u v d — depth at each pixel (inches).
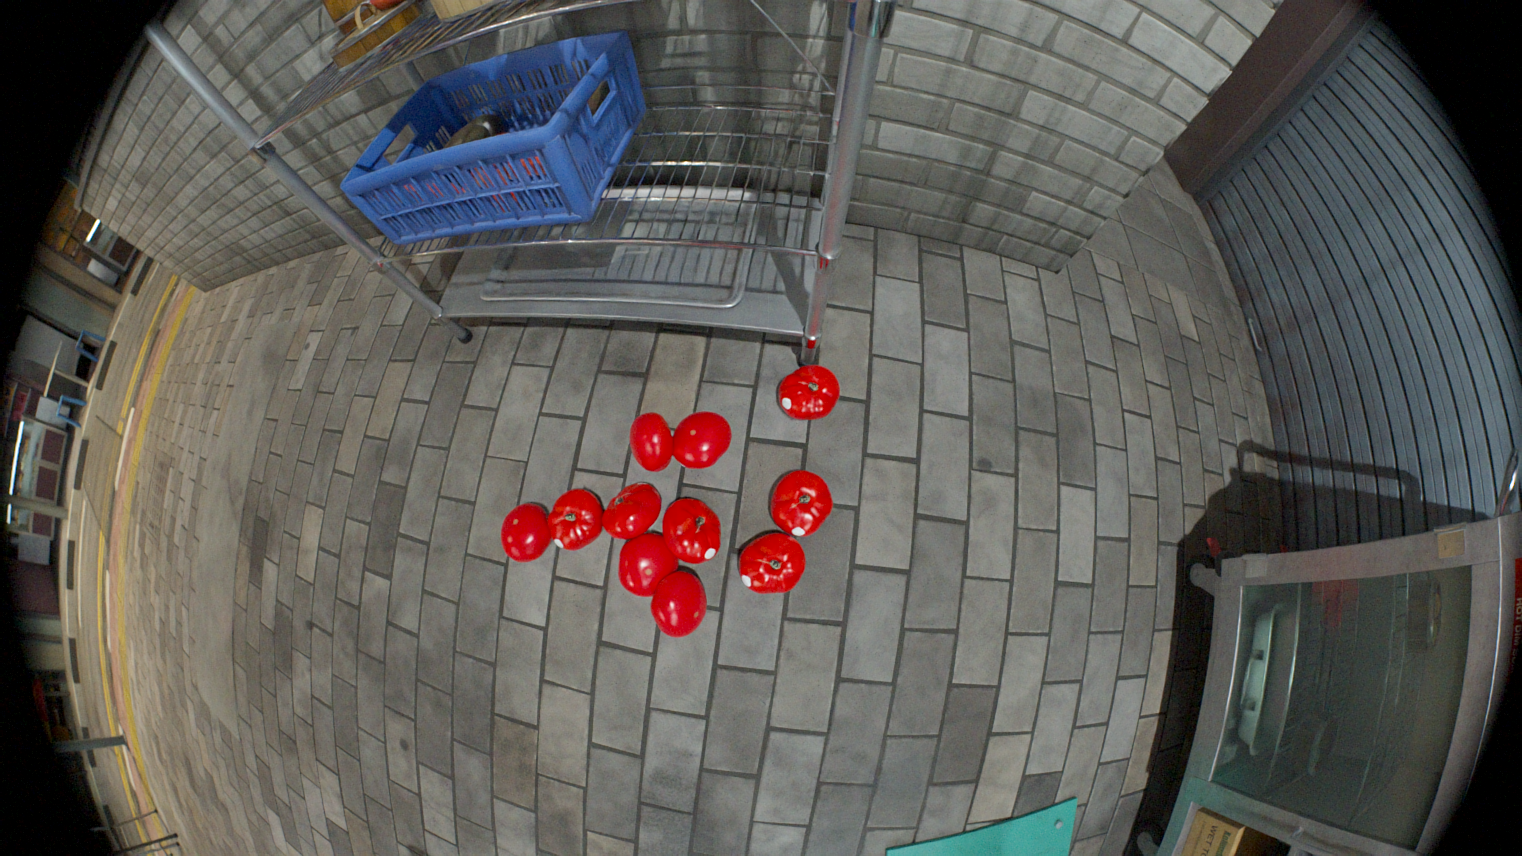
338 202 28.93
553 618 28.04
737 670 27.64
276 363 33.11
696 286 28.30
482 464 30.55
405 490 30.01
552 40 17.75
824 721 26.75
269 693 24.58
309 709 24.77
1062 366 32.67
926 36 16.59
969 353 32.79
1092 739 25.80
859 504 30.12
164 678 21.47
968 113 21.50
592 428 31.10
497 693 26.66
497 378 32.04
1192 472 30.75
